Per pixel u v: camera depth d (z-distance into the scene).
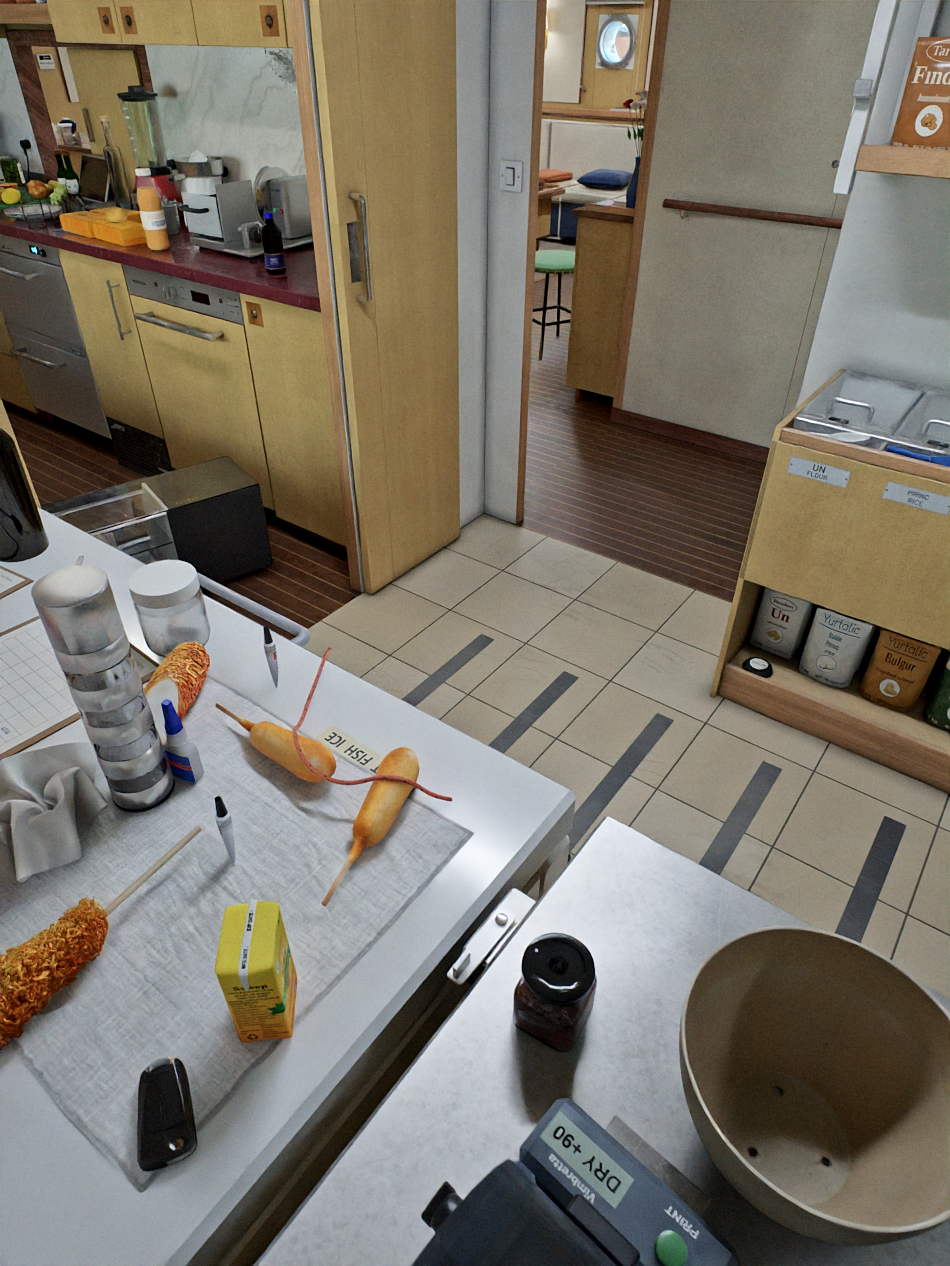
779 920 0.701
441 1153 0.555
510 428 2.820
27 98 3.514
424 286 2.295
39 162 3.695
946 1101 0.509
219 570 2.635
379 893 0.731
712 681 2.308
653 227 3.266
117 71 3.126
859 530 1.770
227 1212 0.541
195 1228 0.528
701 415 3.537
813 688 2.152
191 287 2.553
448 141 2.161
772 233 3.014
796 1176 0.541
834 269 1.976
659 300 3.398
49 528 1.258
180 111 3.013
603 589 2.682
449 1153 0.555
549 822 0.804
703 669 2.351
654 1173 0.511
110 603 0.682
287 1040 0.626
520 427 2.796
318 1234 0.518
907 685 2.031
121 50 3.059
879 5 1.414
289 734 0.842
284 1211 0.616
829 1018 0.582
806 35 2.663
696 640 2.462
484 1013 0.634
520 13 2.123
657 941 0.685
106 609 0.677
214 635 1.040
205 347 2.661
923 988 0.527
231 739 0.888
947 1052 0.514
